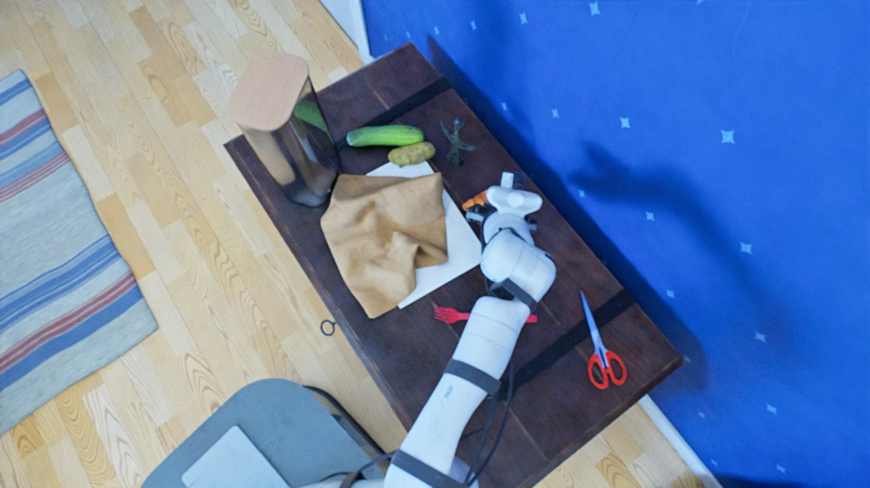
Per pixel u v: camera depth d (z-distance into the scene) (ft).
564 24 2.732
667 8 2.124
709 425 3.878
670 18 2.139
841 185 1.904
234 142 3.806
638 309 3.375
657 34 2.244
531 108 3.509
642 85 2.496
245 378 4.812
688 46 2.141
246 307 5.050
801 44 1.742
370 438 4.559
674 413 4.294
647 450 4.604
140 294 5.058
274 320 5.006
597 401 3.171
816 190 2.005
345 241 3.463
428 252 3.355
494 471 3.028
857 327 2.201
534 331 3.323
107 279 5.110
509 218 2.766
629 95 2.613
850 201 1.908
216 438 3.711
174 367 4.844
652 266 3.325
